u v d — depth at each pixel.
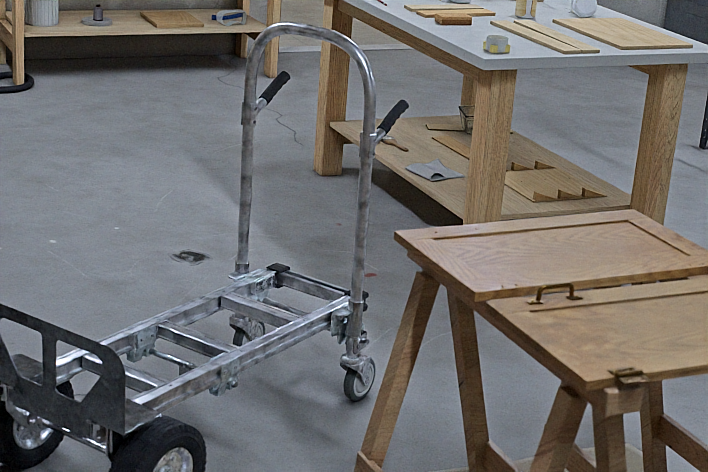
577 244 2.929
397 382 2.906
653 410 3.229
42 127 6.031
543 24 4.806
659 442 3.271
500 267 2.770
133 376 3.249
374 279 4.658
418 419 3.738
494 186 4.503
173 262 4.671
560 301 2.612
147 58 7.354
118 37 7.304
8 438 3.252
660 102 4.663
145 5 7.305
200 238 4.902
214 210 5.188
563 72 7.752
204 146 5.941
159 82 6.901
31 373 3.201
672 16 8.599
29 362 3.253
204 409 3.703
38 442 3.354
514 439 3.671
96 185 5.359
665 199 4.808
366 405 3.793
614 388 2.321
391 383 2.907
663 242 2.979
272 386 3.860
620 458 2.474
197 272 4.603
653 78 4.687
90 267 4.576
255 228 5.038
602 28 4.752
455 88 7.225
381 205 5.381
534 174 5.101
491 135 4.432
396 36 4.993
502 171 4.496
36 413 3.121
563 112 6.922
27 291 4.354
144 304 4.325
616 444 2.458
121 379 2.932
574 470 3.062
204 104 6.576
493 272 2.741
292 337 3.565
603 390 2.319
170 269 4.611
